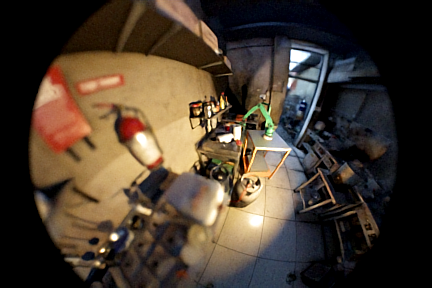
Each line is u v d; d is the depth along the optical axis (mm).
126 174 341
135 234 270
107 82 144
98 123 172
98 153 190
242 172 1608
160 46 213
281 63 900
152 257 181
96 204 153
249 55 1115
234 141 1142
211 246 659
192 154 1032
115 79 170
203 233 300
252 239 665
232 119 1664
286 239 527
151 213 415
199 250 236
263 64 1141
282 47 656
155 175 559
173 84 515
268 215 871
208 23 432
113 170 267
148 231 309
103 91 147
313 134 1267
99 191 183
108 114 206
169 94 519
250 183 698
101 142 200
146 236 271
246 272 346
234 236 740
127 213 316
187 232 340
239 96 1929
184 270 159
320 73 627
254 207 1021
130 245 201
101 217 156
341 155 545
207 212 297
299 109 2091
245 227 814
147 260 163
